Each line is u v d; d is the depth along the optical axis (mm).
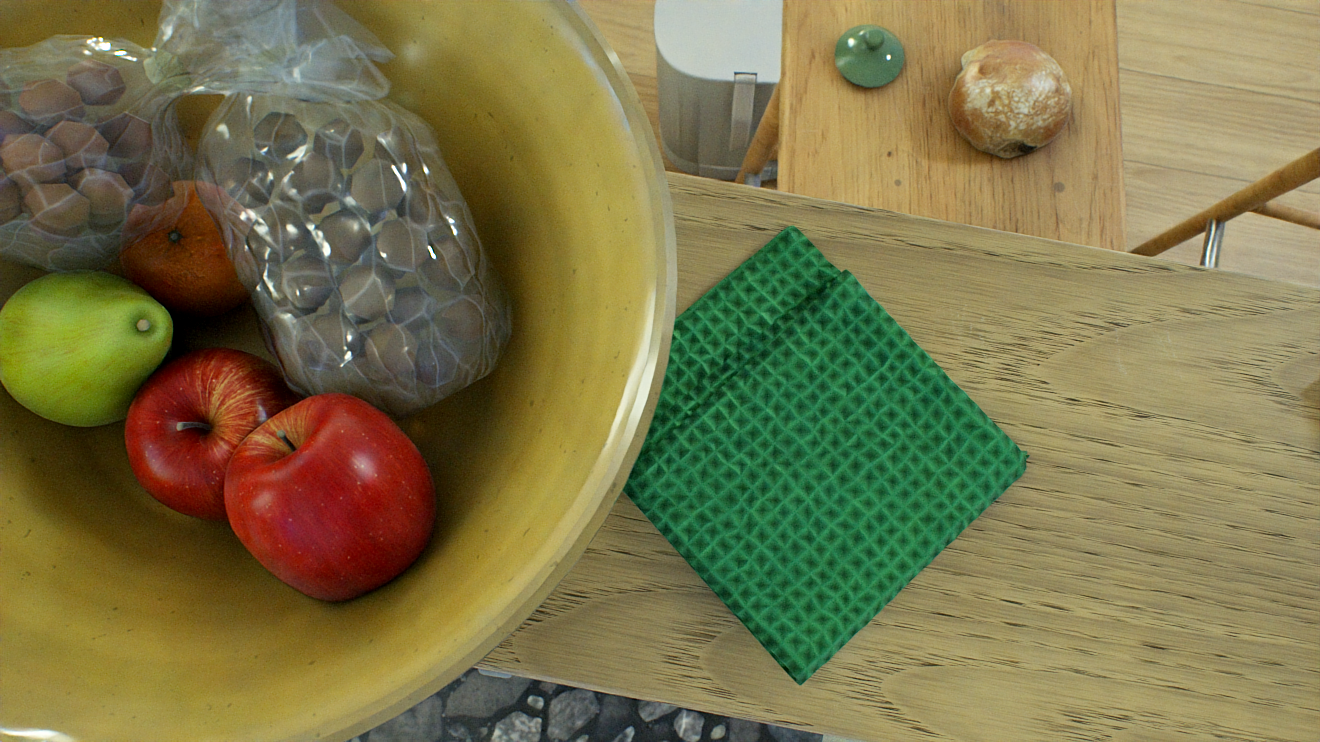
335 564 451
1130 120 1901
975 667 545
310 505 441
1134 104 1908
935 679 543
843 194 1022
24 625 463
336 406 462
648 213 468
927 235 597
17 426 524
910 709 540
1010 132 996
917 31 1062
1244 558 559
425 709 797
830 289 572
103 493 530
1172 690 543
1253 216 1863
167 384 492
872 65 1031
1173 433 573
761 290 583
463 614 436
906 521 550
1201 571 557
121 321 470
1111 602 553
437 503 506
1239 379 581
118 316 470
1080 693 542
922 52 1057
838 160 1030
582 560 555
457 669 419
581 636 546
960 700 541
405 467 466
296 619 476
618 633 547
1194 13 1951
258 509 443
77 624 470
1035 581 555
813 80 1049
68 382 487
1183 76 1922
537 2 492
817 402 564
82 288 494
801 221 598
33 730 421
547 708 798
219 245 531
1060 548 559
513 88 514
